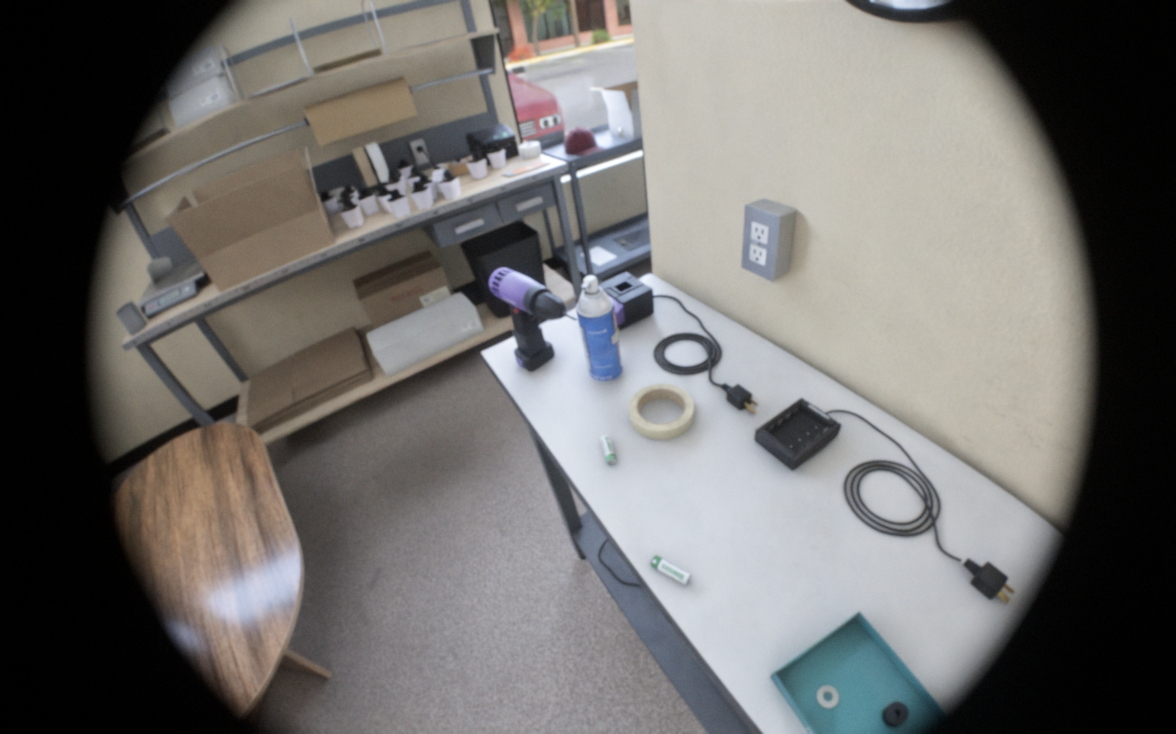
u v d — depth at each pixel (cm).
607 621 130.1
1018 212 40.2
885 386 66.1
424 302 228.9
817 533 53.2
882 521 52.6
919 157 47.3
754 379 75.3
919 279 54.2
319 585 150.5
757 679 42.2
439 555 155.0
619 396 77.1
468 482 178.5
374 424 213.6
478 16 207.6
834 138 55.7
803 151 60.8
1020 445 49.8
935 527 49.8
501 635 130.9
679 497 60.4
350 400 199.4
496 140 205.3
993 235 43.8
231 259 144.3
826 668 41.5
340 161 203.1
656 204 97.3
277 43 164.9
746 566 51.7
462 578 147.2
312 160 202.1
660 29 72.1
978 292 48.0
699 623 47.6
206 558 111.6
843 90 51.4
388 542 161.7
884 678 39.4
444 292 232.0
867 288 61.8
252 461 140.1
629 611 113.3
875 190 54.2
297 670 123.3
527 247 217.3
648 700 111.8
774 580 49.8
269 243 149.0
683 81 73.8
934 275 52.1
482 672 122.9
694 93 73.1
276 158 166.5
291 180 140.2
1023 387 47.0
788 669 42.2
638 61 80.7
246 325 221.0
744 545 53.7
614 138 249.0
